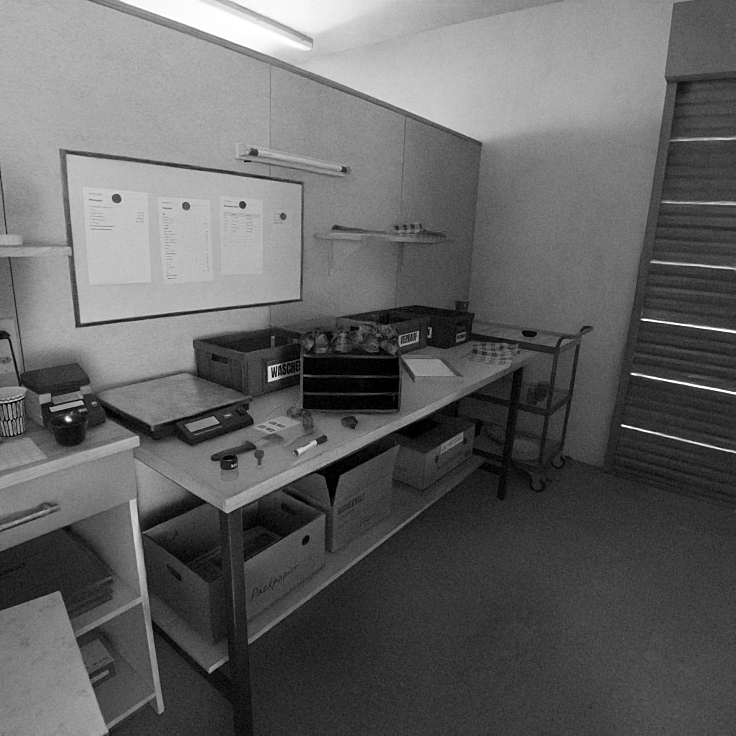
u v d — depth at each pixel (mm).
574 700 1544
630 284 2951
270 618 1585
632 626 1868
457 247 3359
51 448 1090
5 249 1056
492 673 1647
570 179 3048
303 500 1984
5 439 1121
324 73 4057
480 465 2800
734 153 2482
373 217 2563
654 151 2733
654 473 2994
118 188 1498
